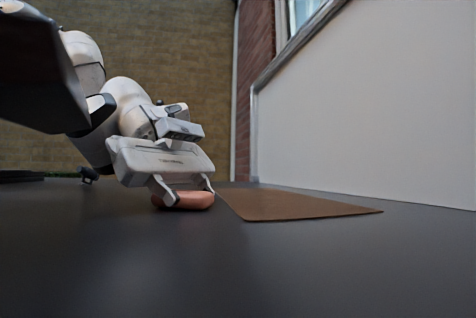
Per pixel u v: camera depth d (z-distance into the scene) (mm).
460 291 93
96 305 81
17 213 233
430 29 353
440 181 339
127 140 313
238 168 2197
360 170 546
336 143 648
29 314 75
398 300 87
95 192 496
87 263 119
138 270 118
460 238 169
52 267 110
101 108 362
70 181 830
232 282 113
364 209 327
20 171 648
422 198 371
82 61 453
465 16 309
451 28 324
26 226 183
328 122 688
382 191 471
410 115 400
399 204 377
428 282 101
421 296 89
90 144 372
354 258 141
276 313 84
